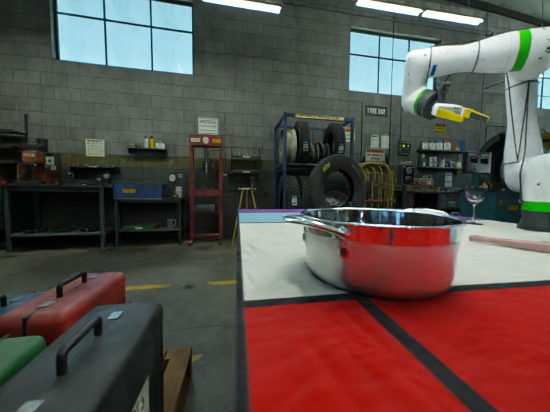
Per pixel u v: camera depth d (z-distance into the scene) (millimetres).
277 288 362
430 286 318
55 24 4337
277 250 579
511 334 256
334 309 301
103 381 521
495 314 296
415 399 175
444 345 235
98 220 4557
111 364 567
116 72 4478
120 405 559
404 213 514
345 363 209
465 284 387
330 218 549
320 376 194
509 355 224
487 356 222
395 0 3799
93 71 4407
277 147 5132
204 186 4895
